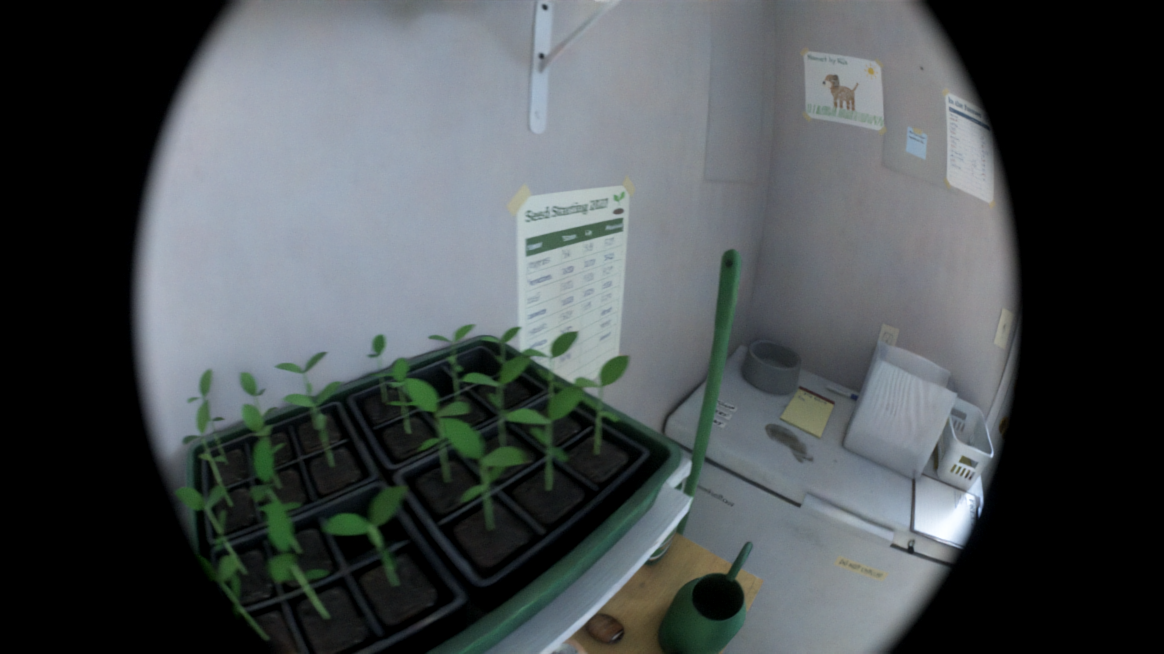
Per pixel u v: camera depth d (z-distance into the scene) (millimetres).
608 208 539
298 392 276
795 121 1005
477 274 405
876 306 942
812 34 861
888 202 848
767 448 778
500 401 249
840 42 802
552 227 468
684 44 579
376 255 312
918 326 836
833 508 605
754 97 889
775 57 981
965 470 487
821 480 664
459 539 191
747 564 795
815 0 801
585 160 480
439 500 212
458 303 396
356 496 200
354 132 263
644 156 573
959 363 720
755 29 818
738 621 398
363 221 294
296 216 245
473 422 289
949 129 609
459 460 257
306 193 246
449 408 208
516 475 242
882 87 752
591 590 215
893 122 763
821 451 749
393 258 326
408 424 273
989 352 614
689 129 658
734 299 474
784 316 1189
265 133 201
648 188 603
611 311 613
